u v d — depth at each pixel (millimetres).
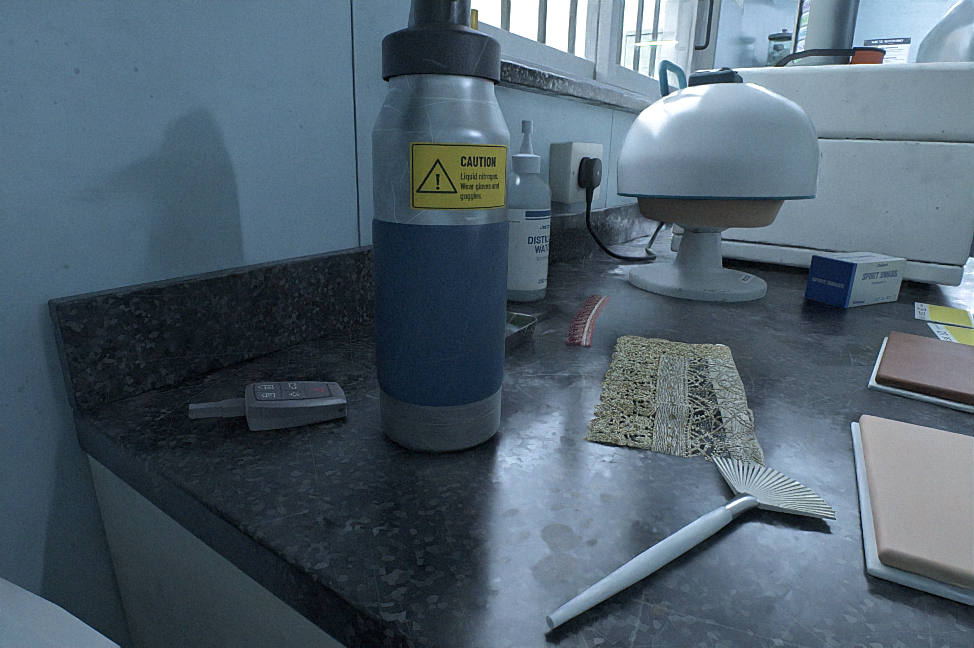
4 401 318
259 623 259
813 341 498
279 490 262
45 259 323
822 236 758
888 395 384
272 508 248
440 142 248
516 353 451
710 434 324
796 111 577
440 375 279
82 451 359
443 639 183
